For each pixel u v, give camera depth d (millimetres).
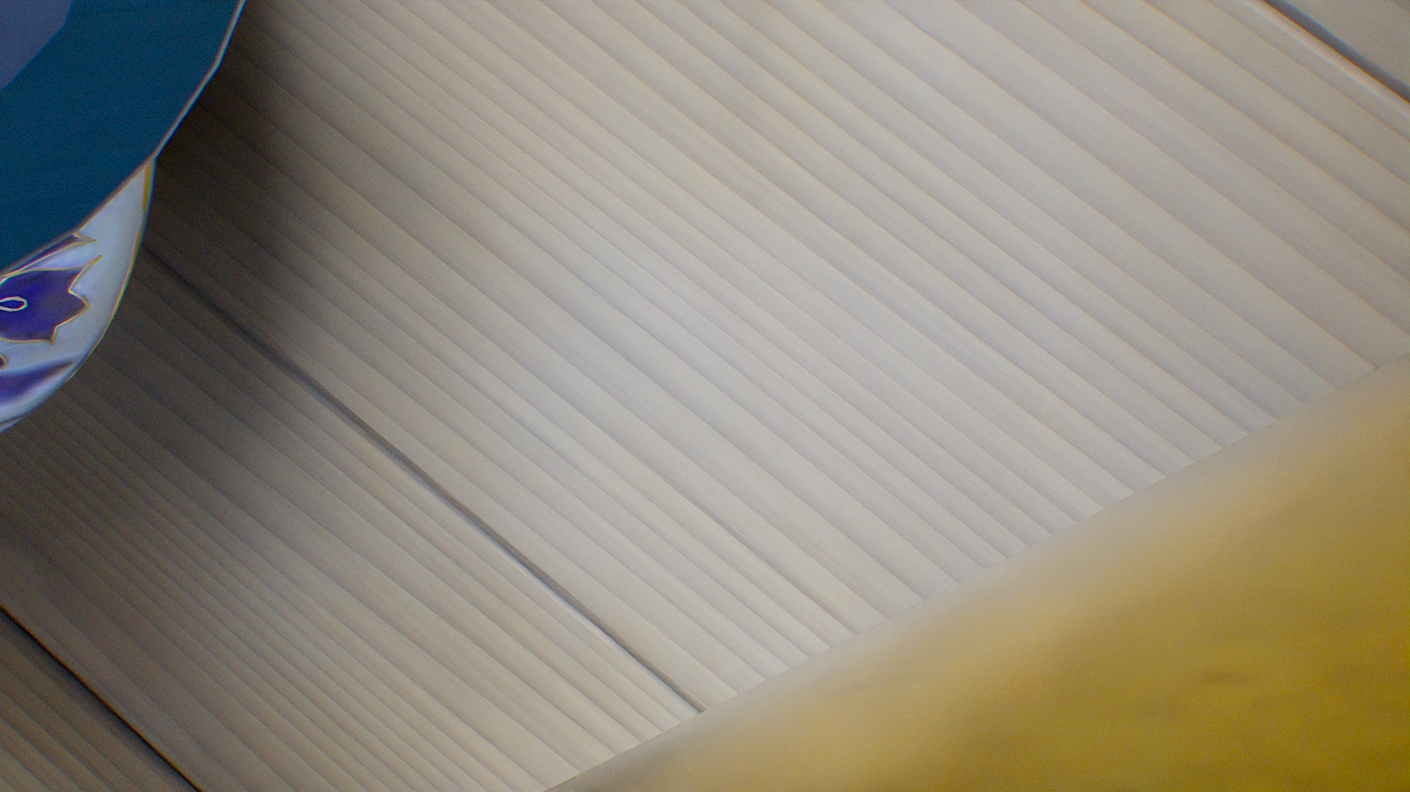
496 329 375
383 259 382
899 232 331
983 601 220
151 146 74
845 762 194
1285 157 298
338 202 383
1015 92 314
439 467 391
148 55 73
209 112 392
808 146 334
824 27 326
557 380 372
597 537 378
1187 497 230
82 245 363
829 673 215
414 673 410
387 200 378
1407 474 220
